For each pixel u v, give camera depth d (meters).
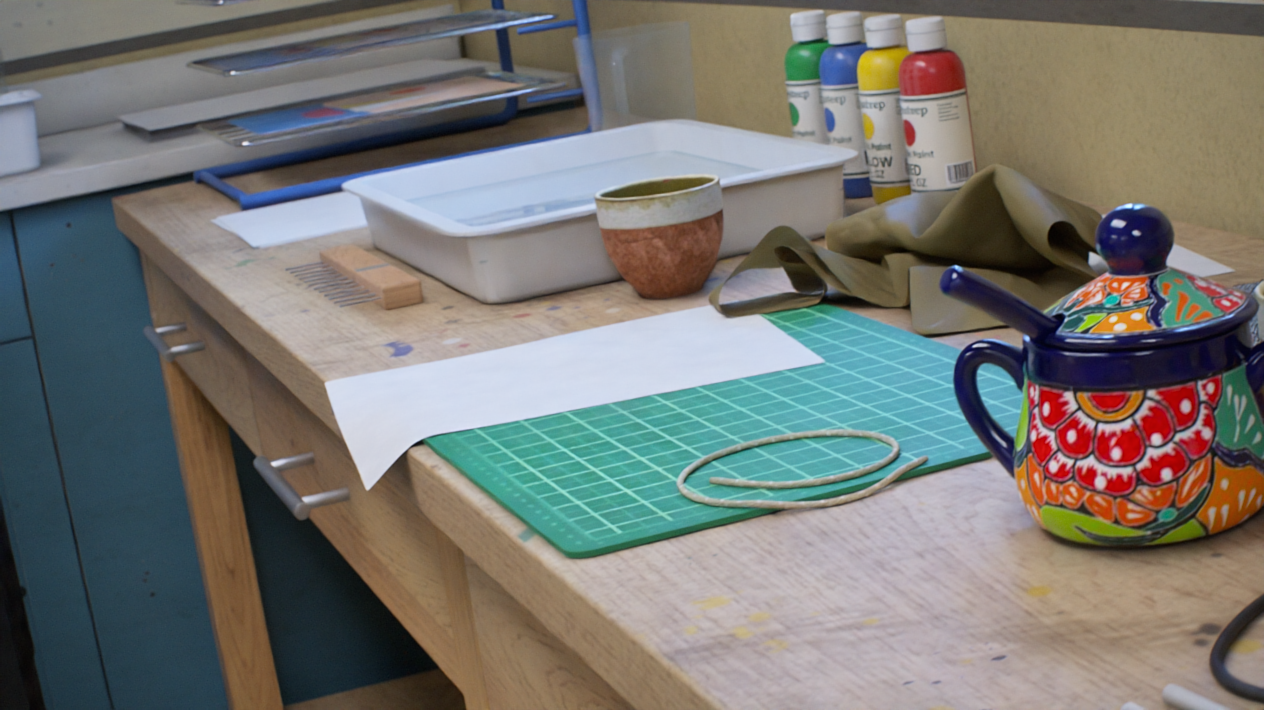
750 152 1.903
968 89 1.910
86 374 2.758
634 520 1.072
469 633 1.329
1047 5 1.751
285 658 2.897
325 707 2.812
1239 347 0.925
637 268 1.580
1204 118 1.573
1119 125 1.687
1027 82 1.809
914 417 1.177
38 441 2.750
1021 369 0.979
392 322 1.657
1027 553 0.952
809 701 0.828
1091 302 0.940
